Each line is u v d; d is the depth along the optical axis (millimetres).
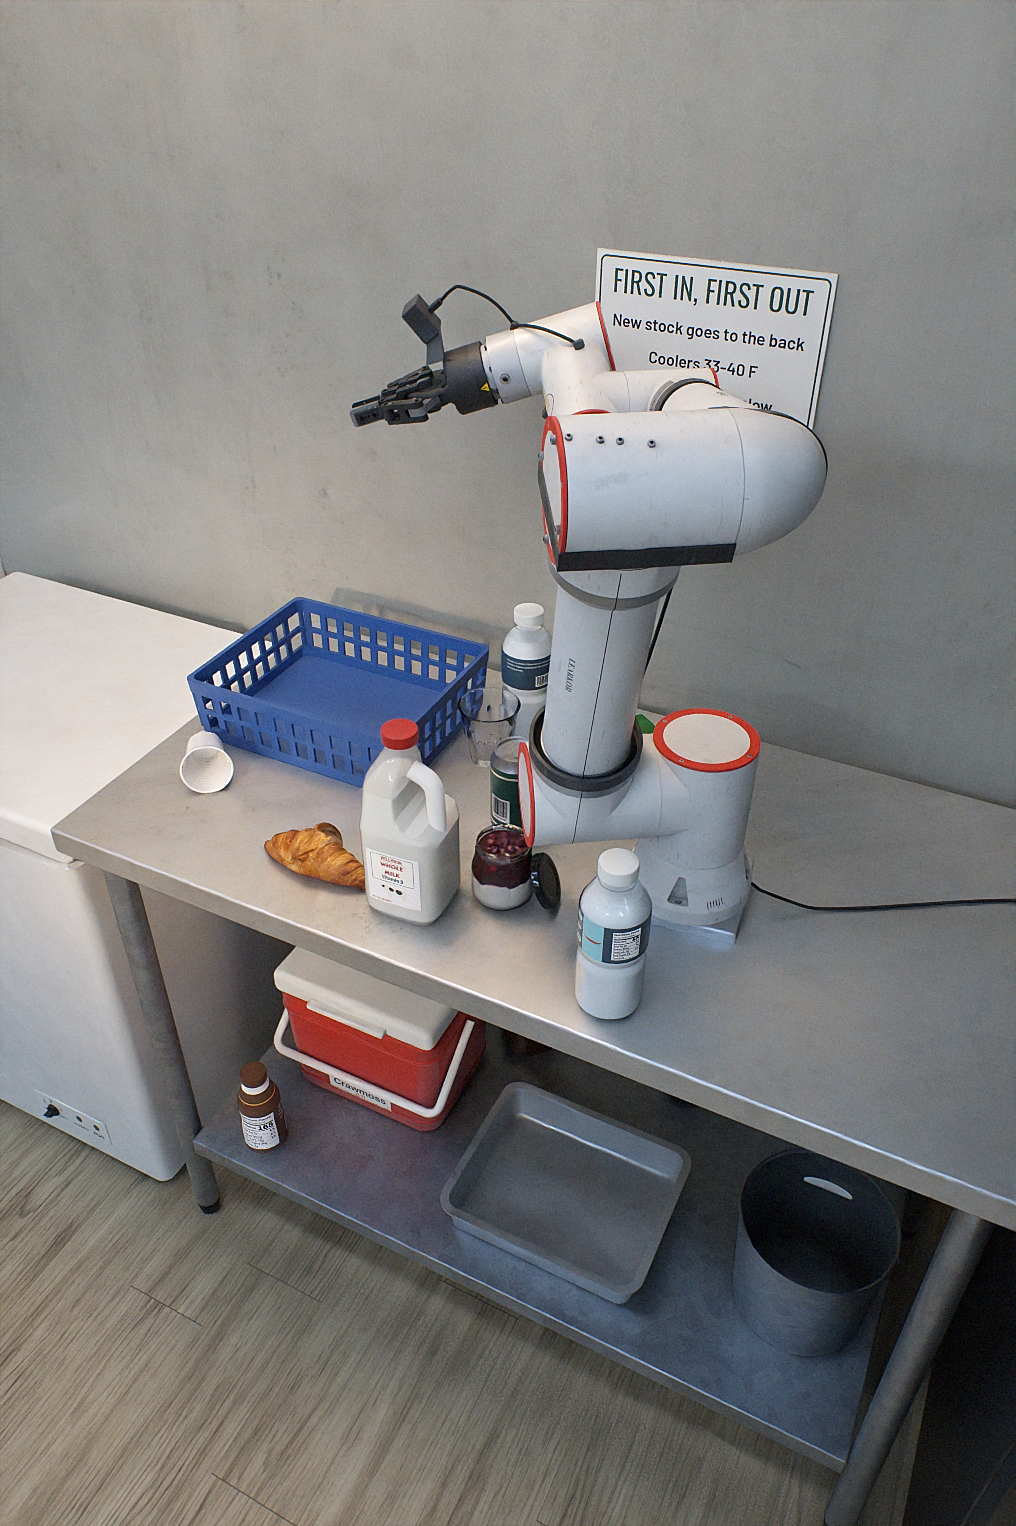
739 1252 1559
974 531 1372
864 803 1495
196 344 1762
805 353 1347
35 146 1699
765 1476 1656
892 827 1455
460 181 1430
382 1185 1779
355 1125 1869
